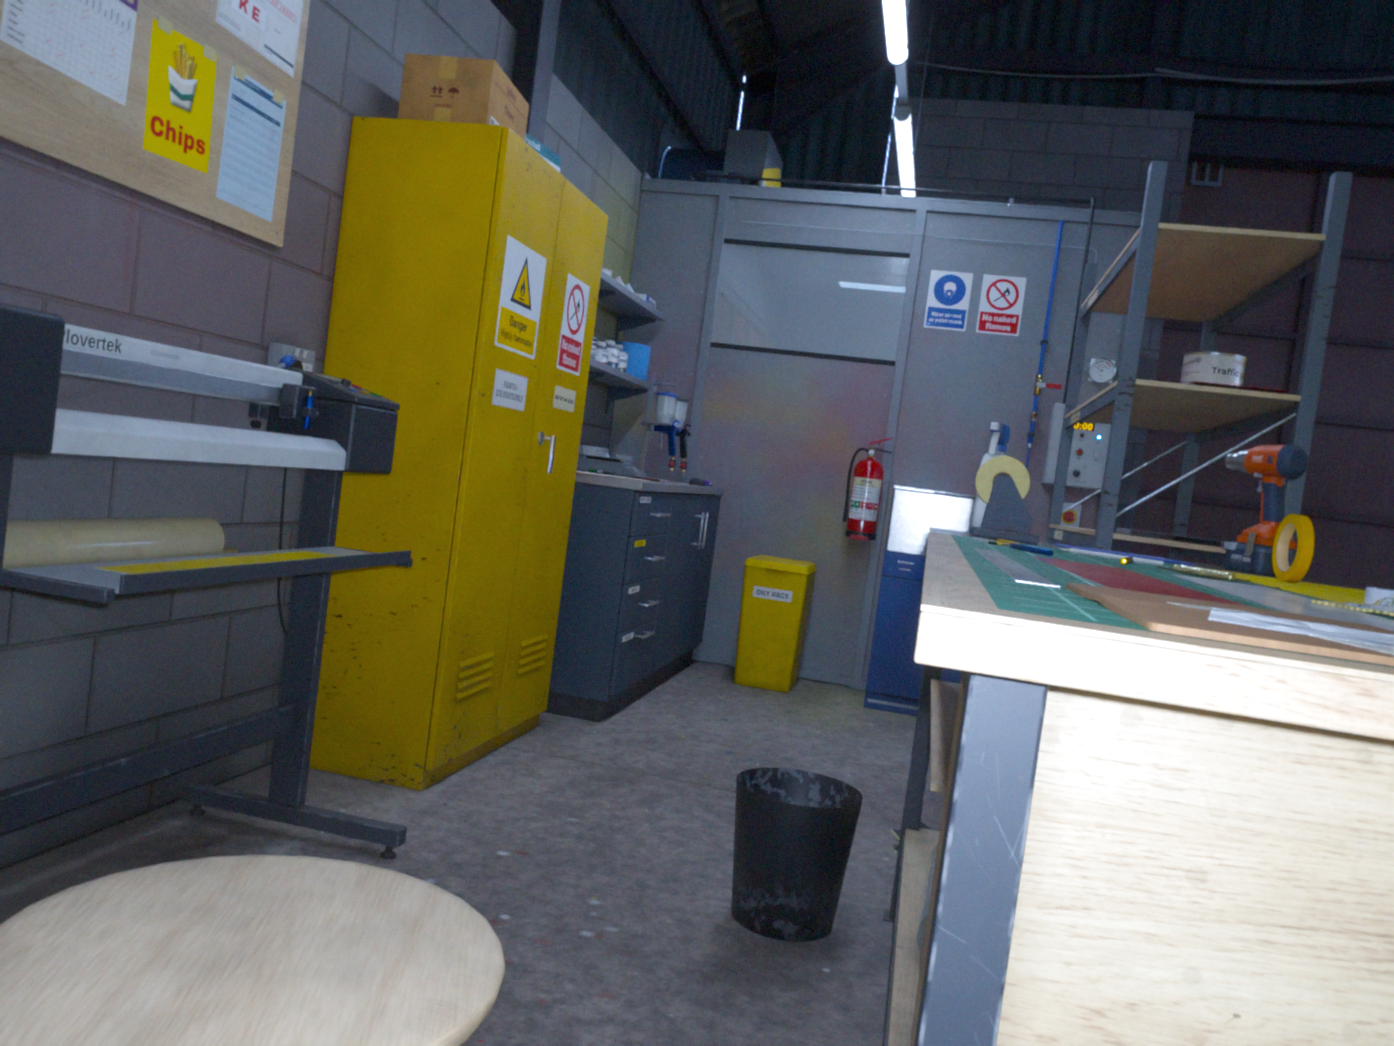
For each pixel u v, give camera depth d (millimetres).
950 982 572
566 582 3980
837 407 5378
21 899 2015
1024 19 8099
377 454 2476
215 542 2292
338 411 2368
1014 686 563
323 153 2842
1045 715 601
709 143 7740
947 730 1892
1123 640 523
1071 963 600
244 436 2035
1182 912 587
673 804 3104
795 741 4068
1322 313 2400
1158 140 7678
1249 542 2082
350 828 2447
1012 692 563
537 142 3450
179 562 1885
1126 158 7727
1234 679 512
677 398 5267
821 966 2173
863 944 2306
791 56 8102
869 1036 1916
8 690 2083
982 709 567
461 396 2885
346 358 2957
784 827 2242
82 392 2160
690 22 6896
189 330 2437
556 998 1906
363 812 2710
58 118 1999
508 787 3063
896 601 4834
